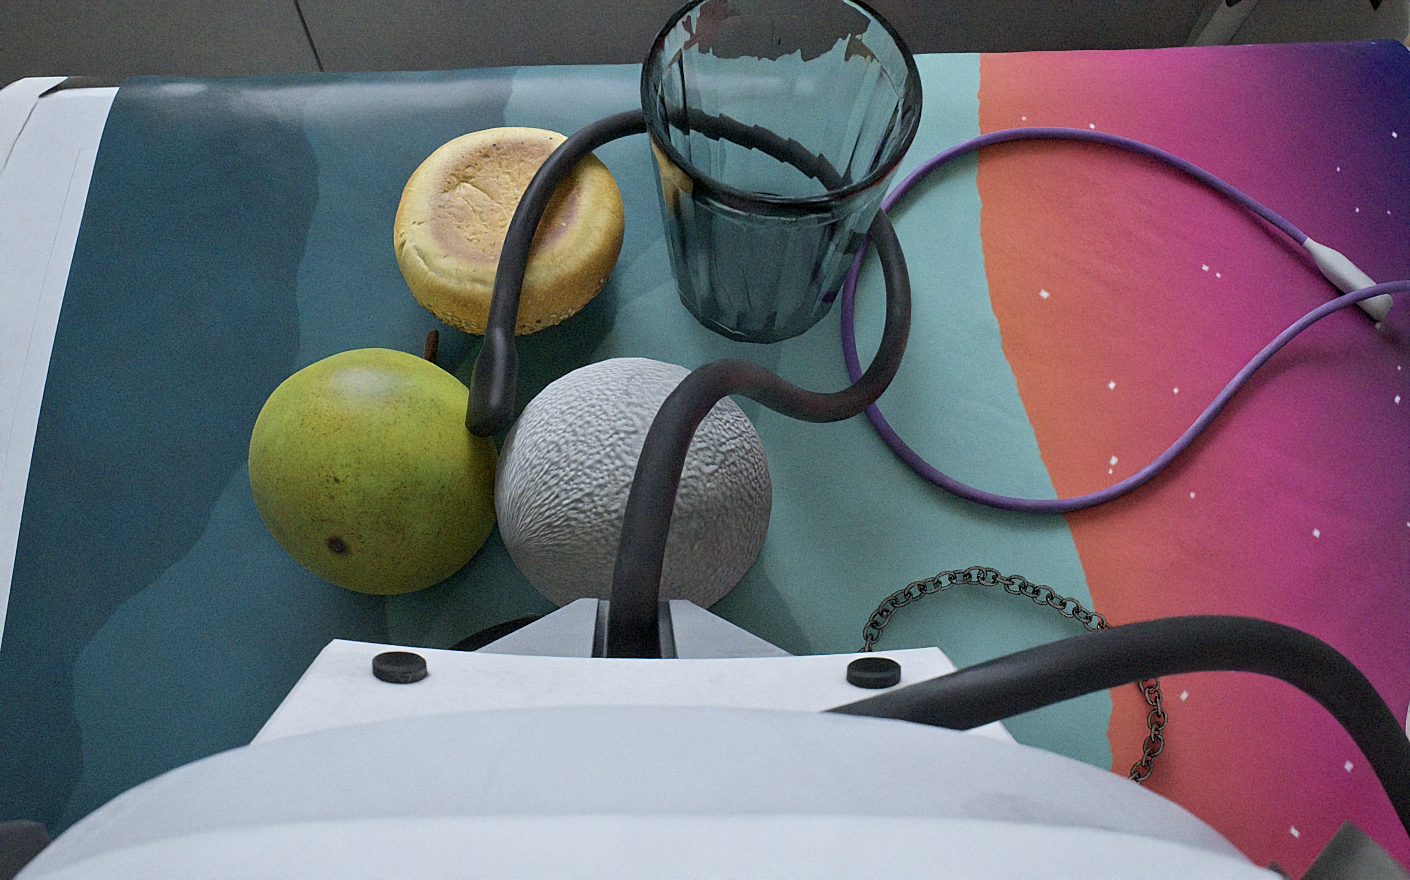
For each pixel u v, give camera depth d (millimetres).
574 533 240
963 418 324
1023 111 397
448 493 254
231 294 347
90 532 289
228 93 400
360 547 245
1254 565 286
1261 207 363
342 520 243
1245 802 238
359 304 347
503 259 303
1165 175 380
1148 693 261
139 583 281
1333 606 273
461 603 286
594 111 396
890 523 303
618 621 161
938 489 309
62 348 330
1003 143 388
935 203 374
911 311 348
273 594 283
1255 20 891
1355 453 306
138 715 254
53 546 285
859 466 314
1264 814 235
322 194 372
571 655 137
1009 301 349
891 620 283
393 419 254
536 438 256
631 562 165
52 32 937
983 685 52
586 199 332
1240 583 282
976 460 315
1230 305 345
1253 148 386
